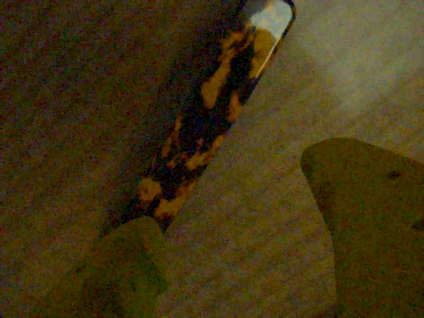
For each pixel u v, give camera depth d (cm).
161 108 15.0
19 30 14.3
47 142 15.6
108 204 16.4
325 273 17.1
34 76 14.8
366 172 5.6
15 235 17.0
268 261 17.0
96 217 16.6
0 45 14.5
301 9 13.8
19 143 15.7
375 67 14.3
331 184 5.7
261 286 17.4
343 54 14.2
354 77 14.4
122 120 15.2
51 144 15.7
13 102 15.2
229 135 15.3
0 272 17.7
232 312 17.9
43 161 15.9
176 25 14.1
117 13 14.0
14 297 18.1
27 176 16.1
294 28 14.0
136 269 7.4
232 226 16.5
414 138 15.1
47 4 14.0
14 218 16.8
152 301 7.5
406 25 13.8
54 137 15.6
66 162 15.9
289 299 17.6
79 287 6.2
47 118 15.3
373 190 5.2
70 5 14.0
